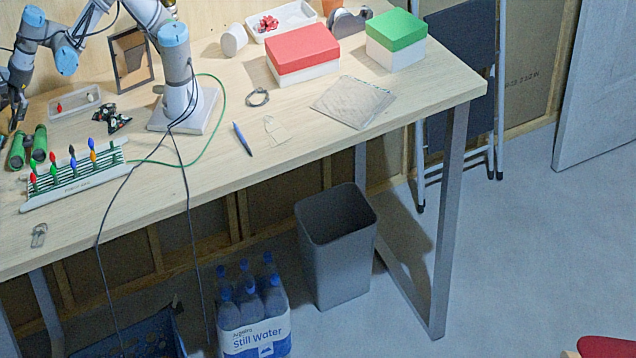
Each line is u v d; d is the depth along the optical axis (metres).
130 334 2.077
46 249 1.360
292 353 2.079
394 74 1.639
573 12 2.493
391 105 1.537
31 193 1.507
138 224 1.394
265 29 1.950
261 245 2.481
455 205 1.755
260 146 1.505
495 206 2.417
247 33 1.965
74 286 2.319
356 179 2.385
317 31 1.746
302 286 2.287
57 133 1.714
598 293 2.045
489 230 2.331
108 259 2.313
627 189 2.363
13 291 2.244
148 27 1.628
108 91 1.841
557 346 1.929
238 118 1.613
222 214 2.493
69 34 1.470
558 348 1.923
